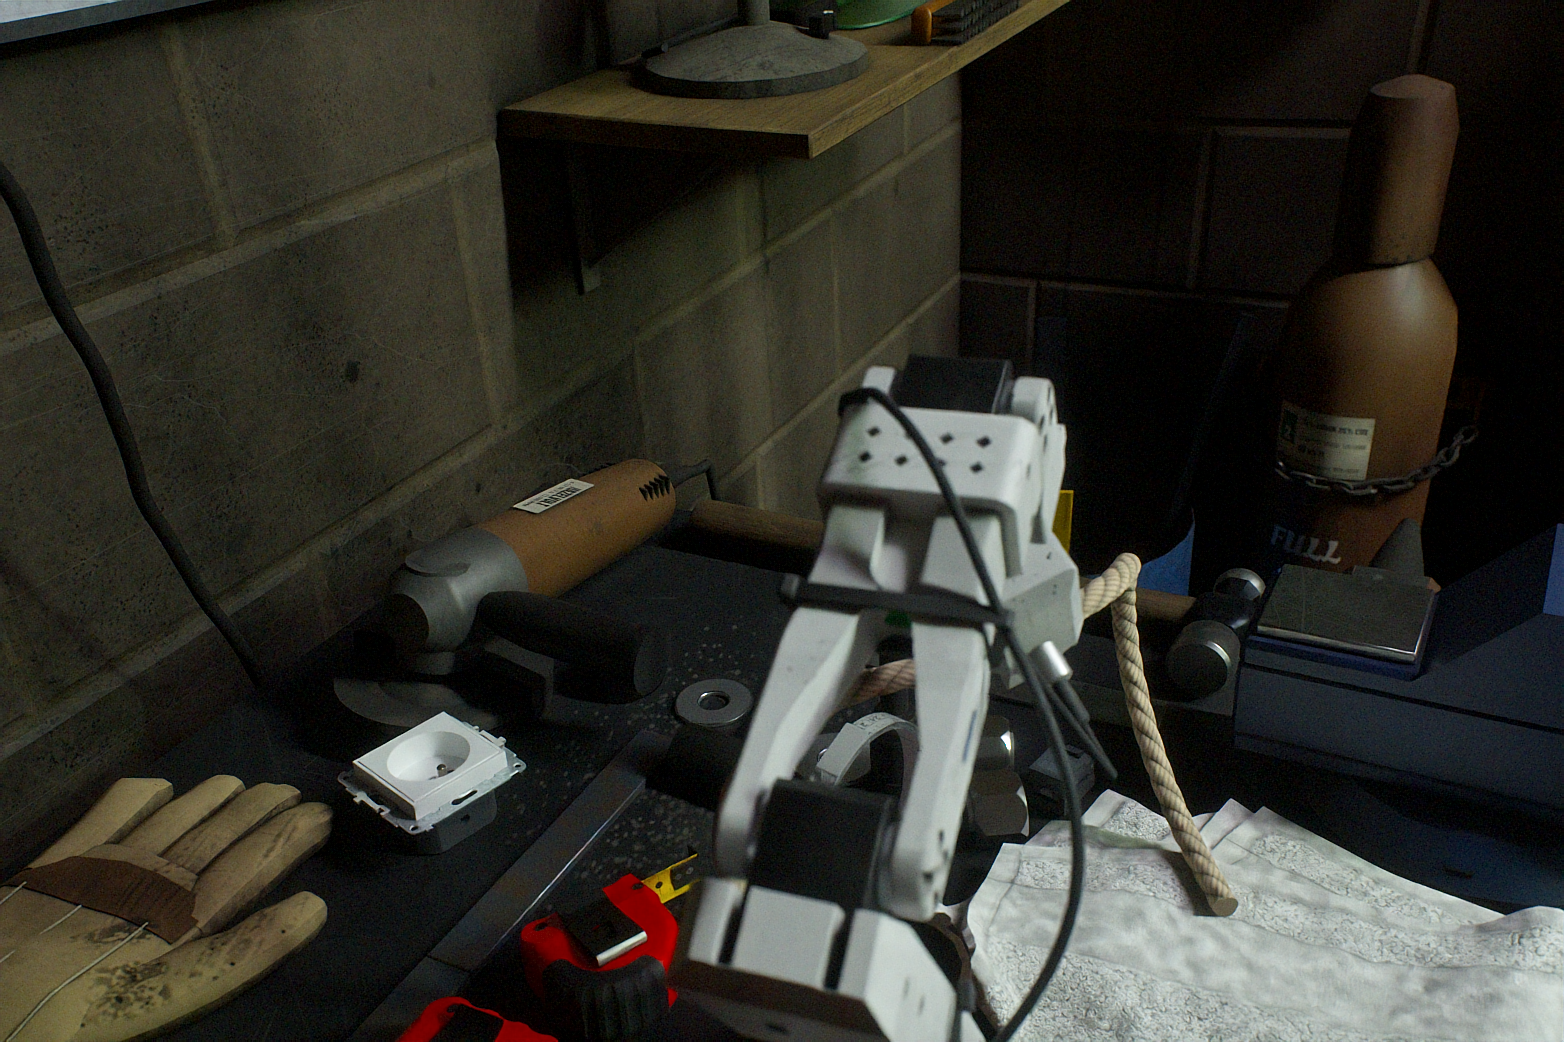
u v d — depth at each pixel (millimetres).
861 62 1090
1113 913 611
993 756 719
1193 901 615
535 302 1148
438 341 1054
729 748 730
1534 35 1574
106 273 811
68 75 775
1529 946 572
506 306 1117
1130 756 752
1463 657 628
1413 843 655
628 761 766
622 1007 597
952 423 384
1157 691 800
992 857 692
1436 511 1842
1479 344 1731
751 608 901
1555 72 1580
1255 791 724
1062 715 441
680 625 889
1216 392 1746
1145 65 1757
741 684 824
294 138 908
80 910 666
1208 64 1726
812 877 325
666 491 955
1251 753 749
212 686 927
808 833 330
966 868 687
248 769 792
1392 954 586
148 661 882
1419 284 1594
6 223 758
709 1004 333
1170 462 1974
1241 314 1702
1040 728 777
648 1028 610
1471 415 1771
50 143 772
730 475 1498
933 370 404
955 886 677
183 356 863
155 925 655
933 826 326
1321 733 678
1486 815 658
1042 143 1856
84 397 812
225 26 852
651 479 947
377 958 663
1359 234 1589
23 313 775
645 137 1017
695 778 740
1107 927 604
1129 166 1819
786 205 1495
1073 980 584
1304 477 1683
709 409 1428
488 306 1098
